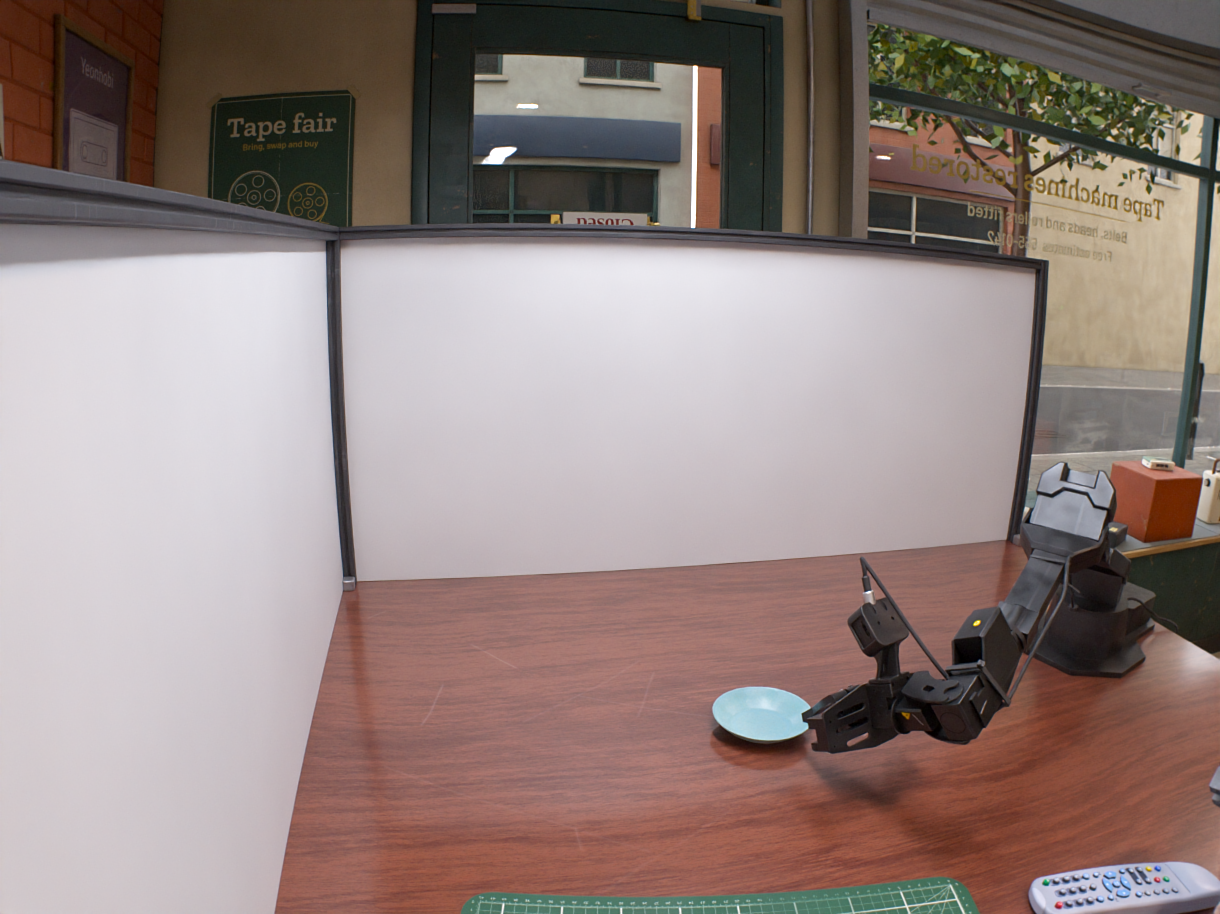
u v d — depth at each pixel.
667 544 1.389
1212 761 0.741
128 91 1.662
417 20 2.004
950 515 1.483
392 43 2.019
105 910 0.287
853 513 1.440
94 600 0.336
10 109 1.116
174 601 0.458
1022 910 0.575
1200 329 2.980
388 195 2.133
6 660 0.244
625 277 1.260
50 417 0.296
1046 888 0.574
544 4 2.060
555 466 1.319
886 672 0.735
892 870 0.655
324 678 0.997
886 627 0.732
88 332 0.336
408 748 0.858
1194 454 6.299
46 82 1.237
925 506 1.467
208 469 0.551
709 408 1.340
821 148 2.337
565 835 0.725
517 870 0.674
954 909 0.589
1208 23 2.301
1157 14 2.250
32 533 0.276
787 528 1.423
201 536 0.526
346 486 1.246
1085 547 0.759
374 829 0.717
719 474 1.373
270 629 0.727
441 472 1.288
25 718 0.252
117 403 0.377
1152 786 0.715
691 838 0.721
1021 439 1.470
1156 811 0.674
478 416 1.276
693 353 1.311
